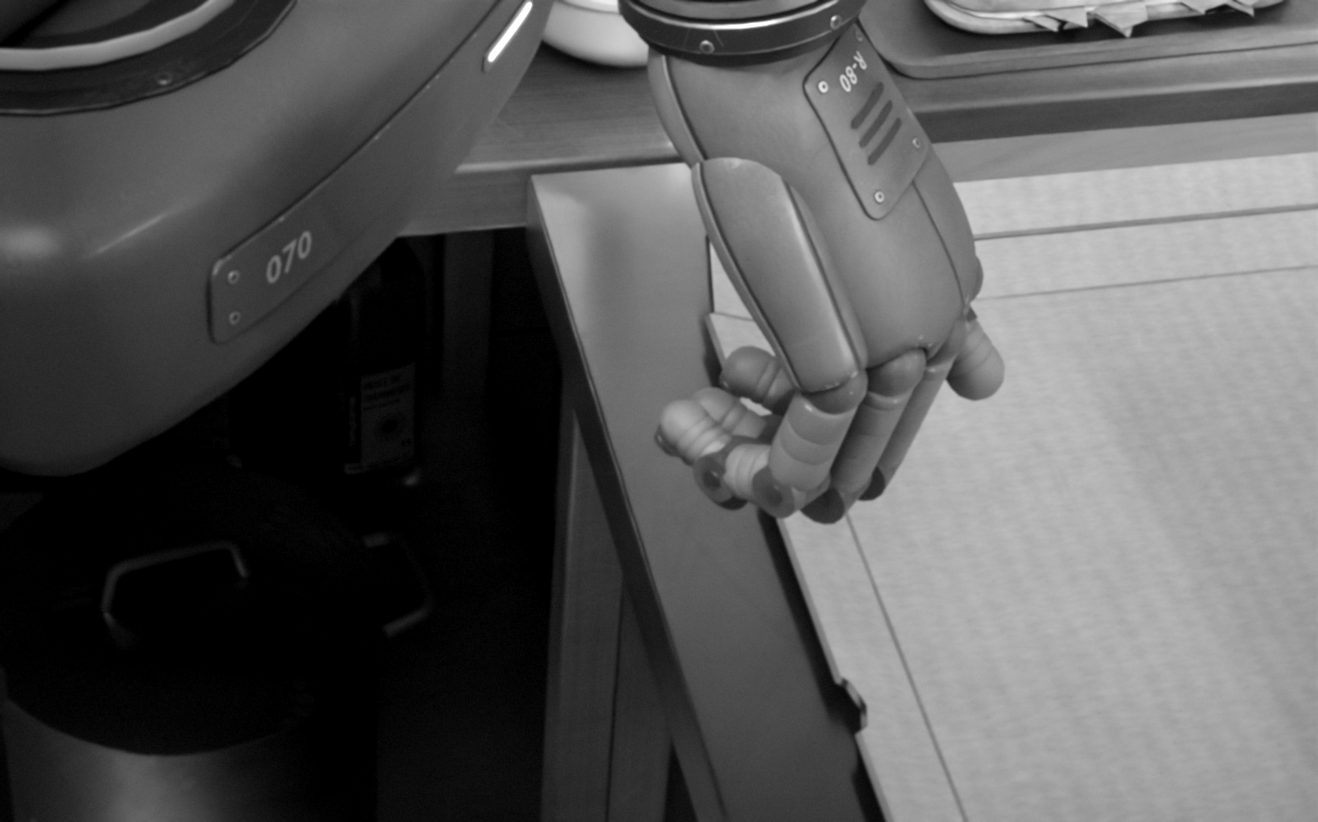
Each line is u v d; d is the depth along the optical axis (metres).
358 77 0.771
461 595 2.128
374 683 1.852
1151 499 1.268
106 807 1.743
